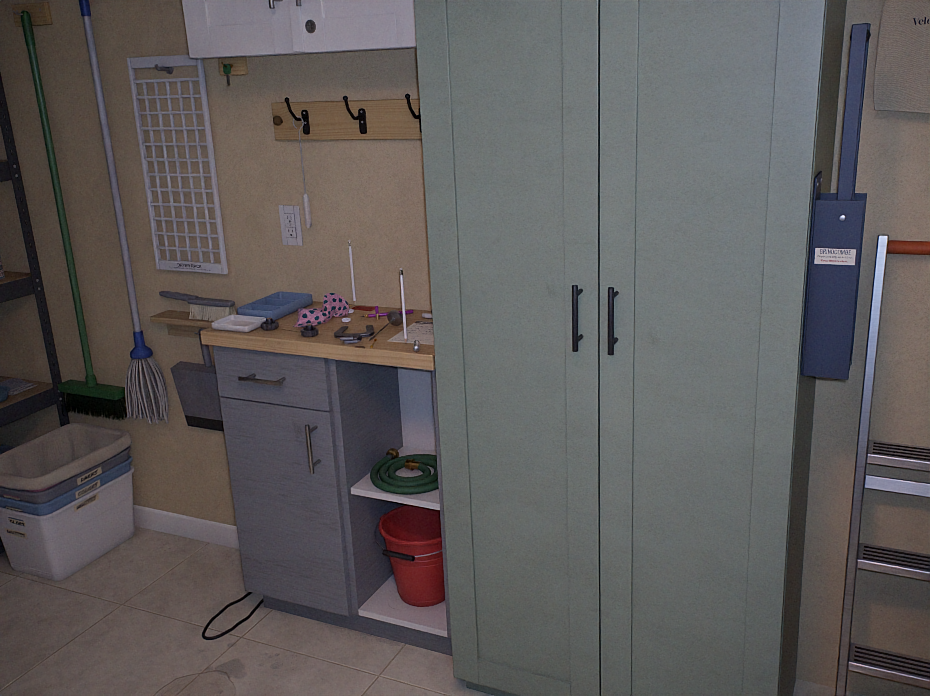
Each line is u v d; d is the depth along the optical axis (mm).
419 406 2611
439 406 2069
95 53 2707
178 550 3130
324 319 2431
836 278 1657
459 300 1965
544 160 1798
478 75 1806
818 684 2331
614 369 1854
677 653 1995
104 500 3086
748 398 1759
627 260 1775
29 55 2813
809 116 1562
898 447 1981
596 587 2027
